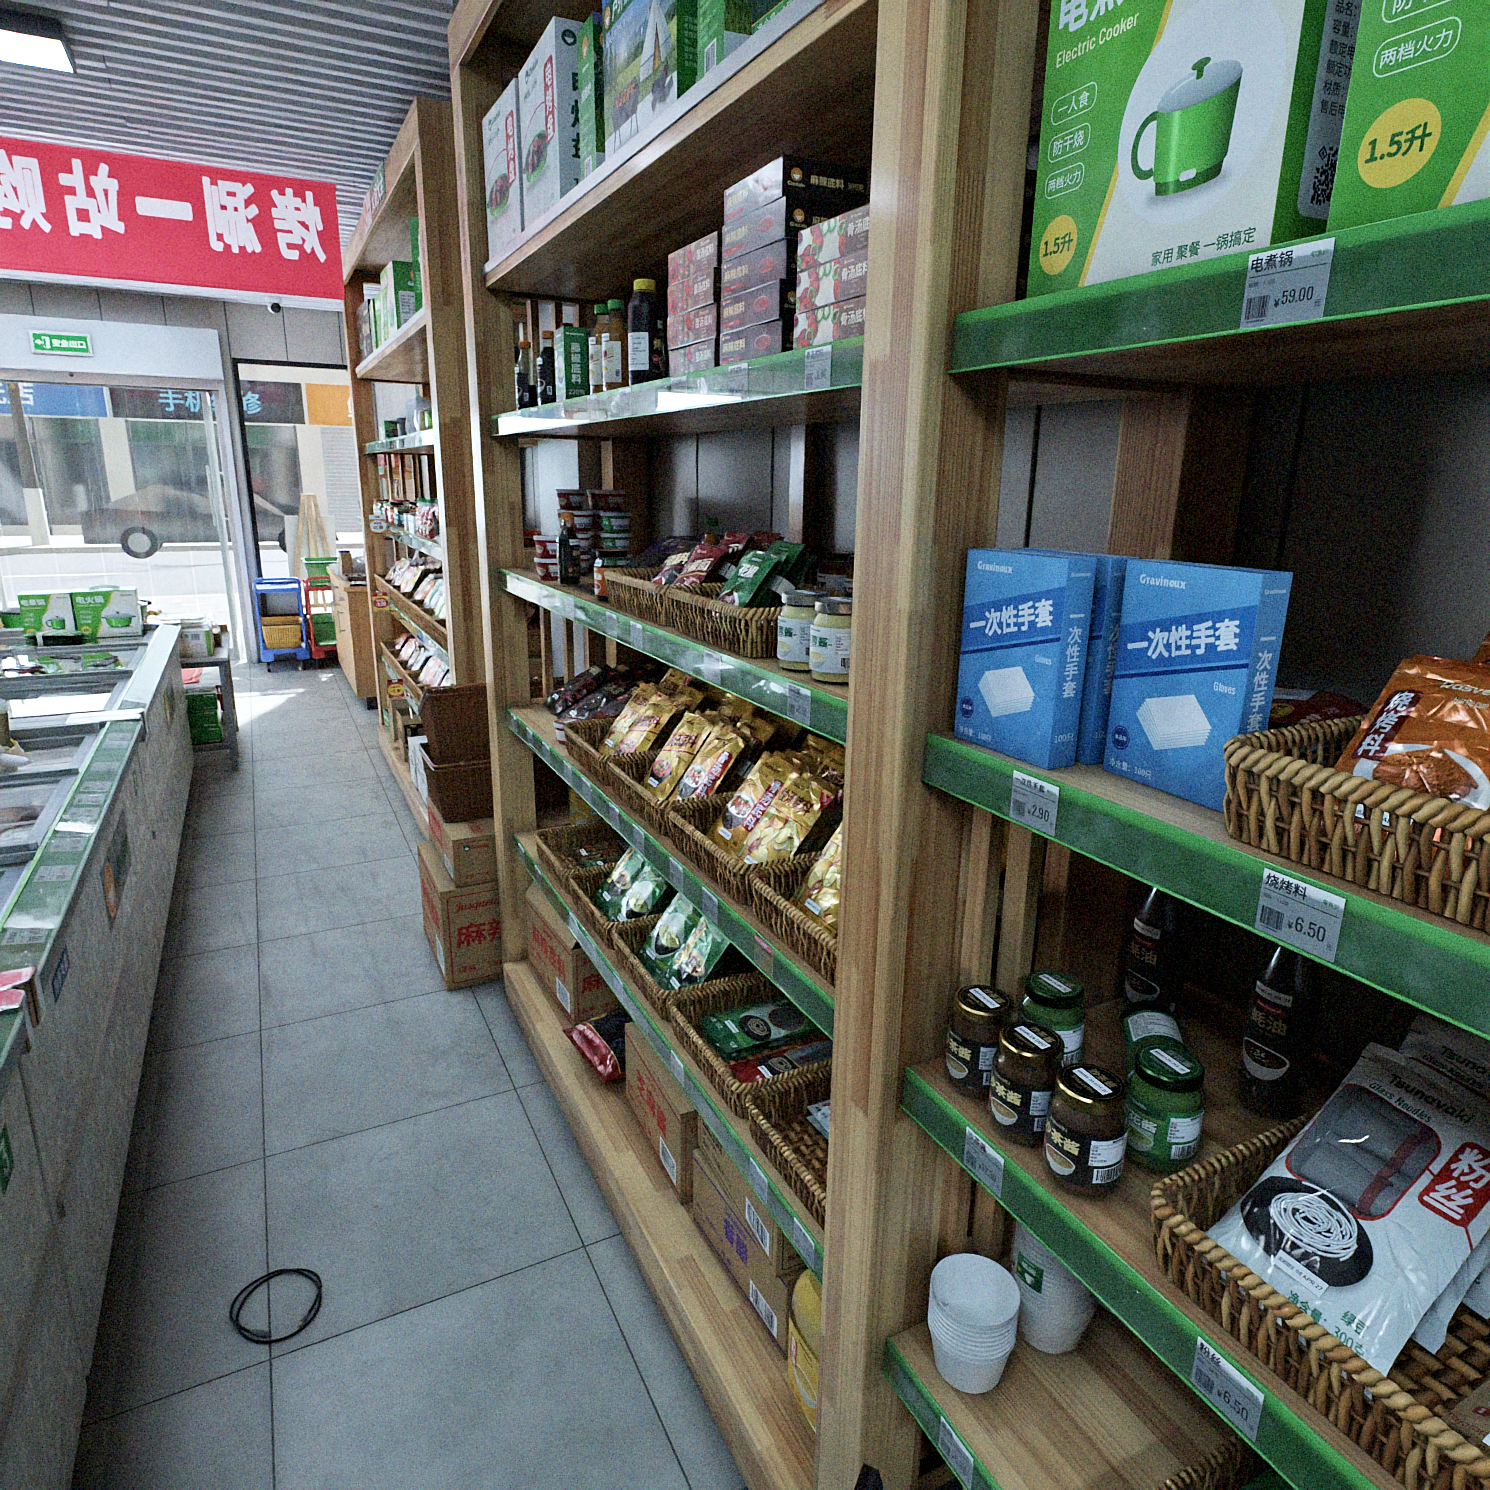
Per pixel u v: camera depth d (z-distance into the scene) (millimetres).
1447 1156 770
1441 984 562
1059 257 788
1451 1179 757
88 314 7023
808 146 1361
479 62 2315
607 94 1602
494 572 2625
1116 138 723
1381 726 688
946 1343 1102
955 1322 1088
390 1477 1545
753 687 1319
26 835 2416
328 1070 2593
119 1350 1760
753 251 1230
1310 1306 740
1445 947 557
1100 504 1321
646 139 1440
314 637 8236
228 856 4018
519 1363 1747
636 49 1471
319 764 5301
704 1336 1663
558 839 2686
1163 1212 779
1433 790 639
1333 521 1039
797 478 1961
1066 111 766
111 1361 1738
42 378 6947
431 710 2932
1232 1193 856
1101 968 1252
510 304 2478
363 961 3174
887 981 1041
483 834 2944
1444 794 633
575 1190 2173
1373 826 598
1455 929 563
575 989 2555
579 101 1737
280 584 7981
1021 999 1094
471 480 3112
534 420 2145
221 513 7753
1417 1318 709
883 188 898
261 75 3192
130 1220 2065
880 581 971
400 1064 2625
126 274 3972
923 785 995
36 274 6483
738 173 1486
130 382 7191
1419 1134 804
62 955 1757
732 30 1223
